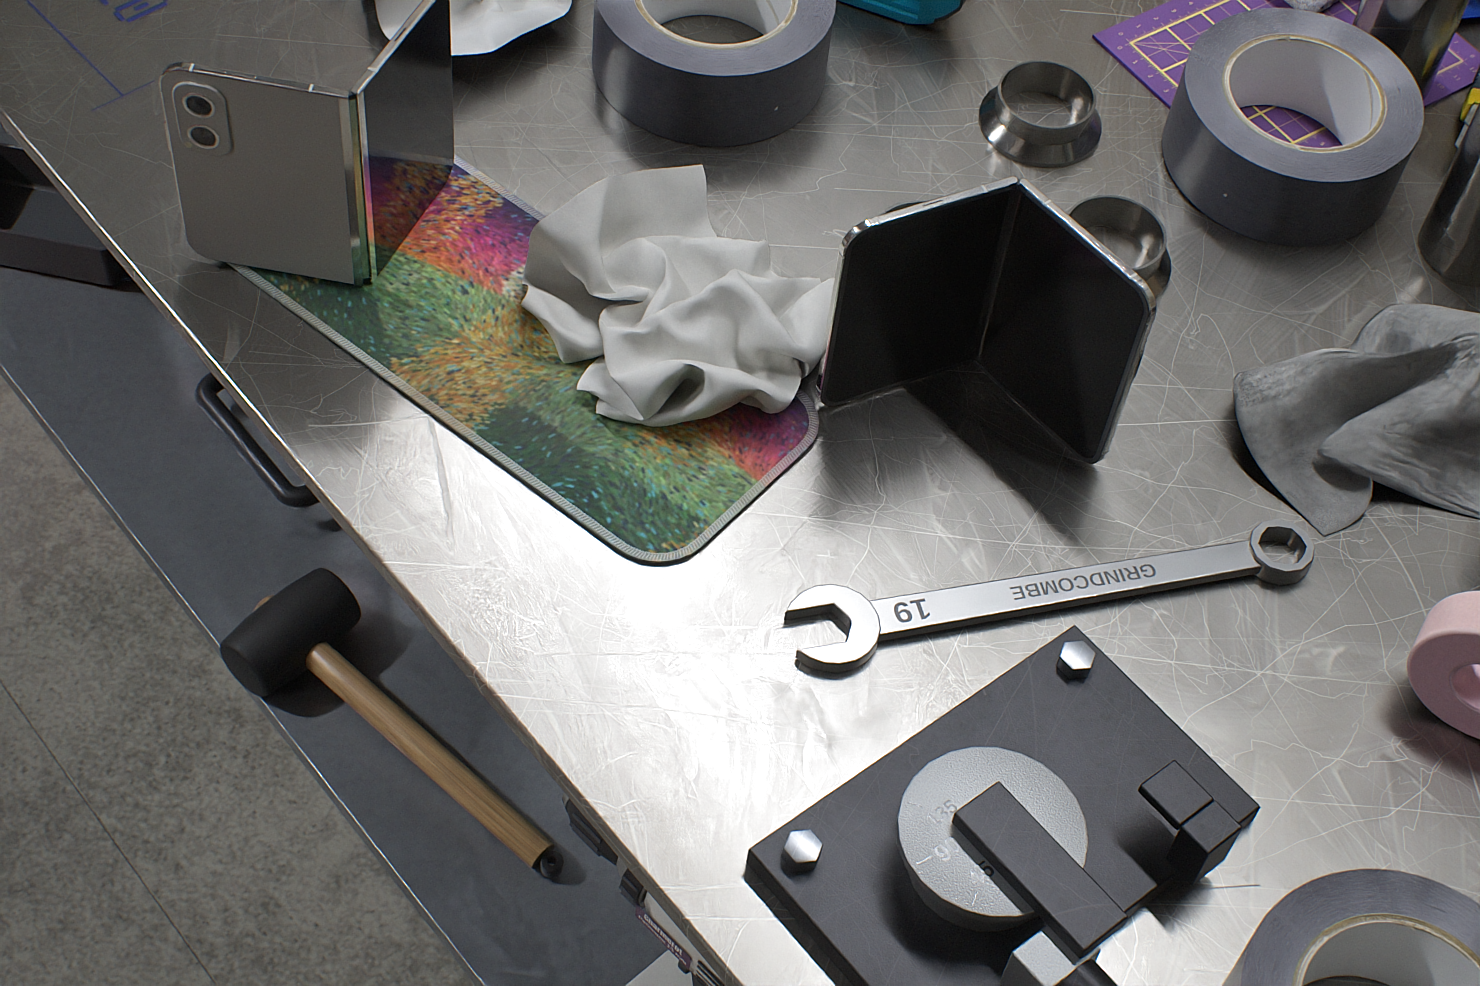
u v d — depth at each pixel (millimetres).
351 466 982
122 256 1045
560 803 1689
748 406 1020
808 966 859
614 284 1036
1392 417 1013
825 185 1114
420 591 946
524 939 1619
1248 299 1093
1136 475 1020
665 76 1091
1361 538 1010
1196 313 1085
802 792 904
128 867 1830
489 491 981
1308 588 990
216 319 1025
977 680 945
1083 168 1138
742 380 984
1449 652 920
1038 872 837
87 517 2034
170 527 1807
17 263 1947
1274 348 1075
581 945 1620
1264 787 926
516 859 1657
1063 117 1160
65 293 1945
